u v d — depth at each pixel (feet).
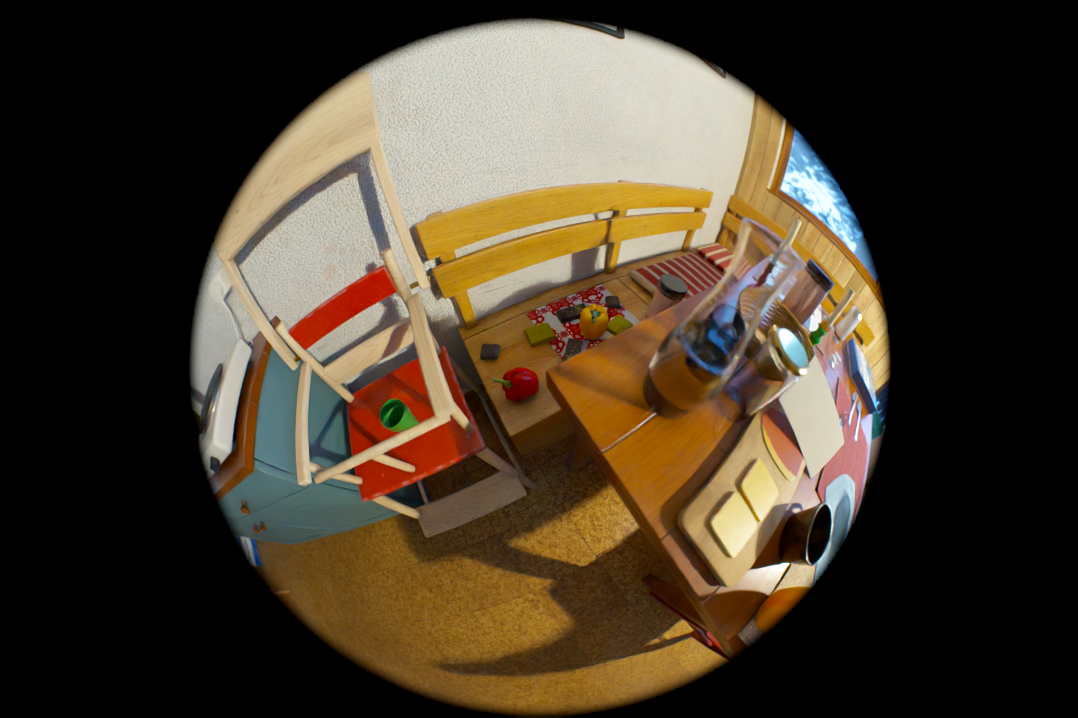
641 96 0.992
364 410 1.622
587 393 0.977
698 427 0.857
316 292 1.247
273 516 0.879
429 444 1.481
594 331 2.101
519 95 0.863
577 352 2.162
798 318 0.991
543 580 2.199
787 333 0.538
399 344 1.628
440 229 1.424
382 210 1.167
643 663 1.088
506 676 1.117
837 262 1.231
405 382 1.759
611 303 2.524
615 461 0.817
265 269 0.763
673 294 1.823
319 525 1.530
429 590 2.014
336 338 1.660
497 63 0.554
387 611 1.632
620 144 1.489
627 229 2.305
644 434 0.865
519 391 1.810
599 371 1.031
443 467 1.412
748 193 2.358
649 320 1.191
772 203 2.002
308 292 1.191
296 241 0.854
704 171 2.049
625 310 2.539
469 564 2.316
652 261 3.141
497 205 1.493
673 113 1.179
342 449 1.553
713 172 2.099
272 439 0.755
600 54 0.549
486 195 1.513
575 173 1.651
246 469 0.422
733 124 1.231
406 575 2.104
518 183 1.542
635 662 1.140
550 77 0.760
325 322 1.139
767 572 0.391
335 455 1.411
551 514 2.720
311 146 0.371
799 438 0.637
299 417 0.936
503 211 1.558
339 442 1.555
